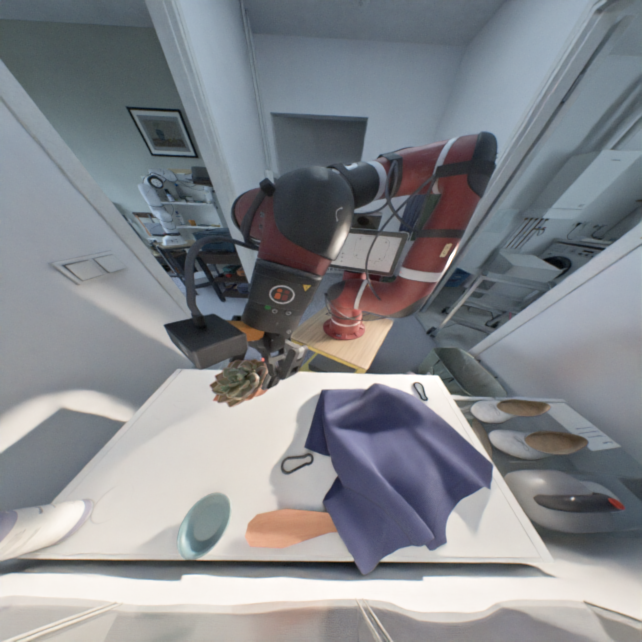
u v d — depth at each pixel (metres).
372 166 0.326
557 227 2.366
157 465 0.327
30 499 0.412
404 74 1.459
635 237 0.557
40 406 0.419
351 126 2.304
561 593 0.213
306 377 0.505
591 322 0.645
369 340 0.774
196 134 0.952
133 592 0.202
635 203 2.141
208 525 0.267
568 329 0.704
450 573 0.248
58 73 1.478
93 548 0.247
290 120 2.271
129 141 1.787
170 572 0.239
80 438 0.493
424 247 0.394
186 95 0.851
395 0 1.078
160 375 0.727
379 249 0.494
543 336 0.783
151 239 2.562
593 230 2.389
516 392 0.878
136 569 0.245
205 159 1.030
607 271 0.615
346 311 0.672
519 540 0.267
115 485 0.302
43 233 0.408
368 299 0.504
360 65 1.429
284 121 2.279
